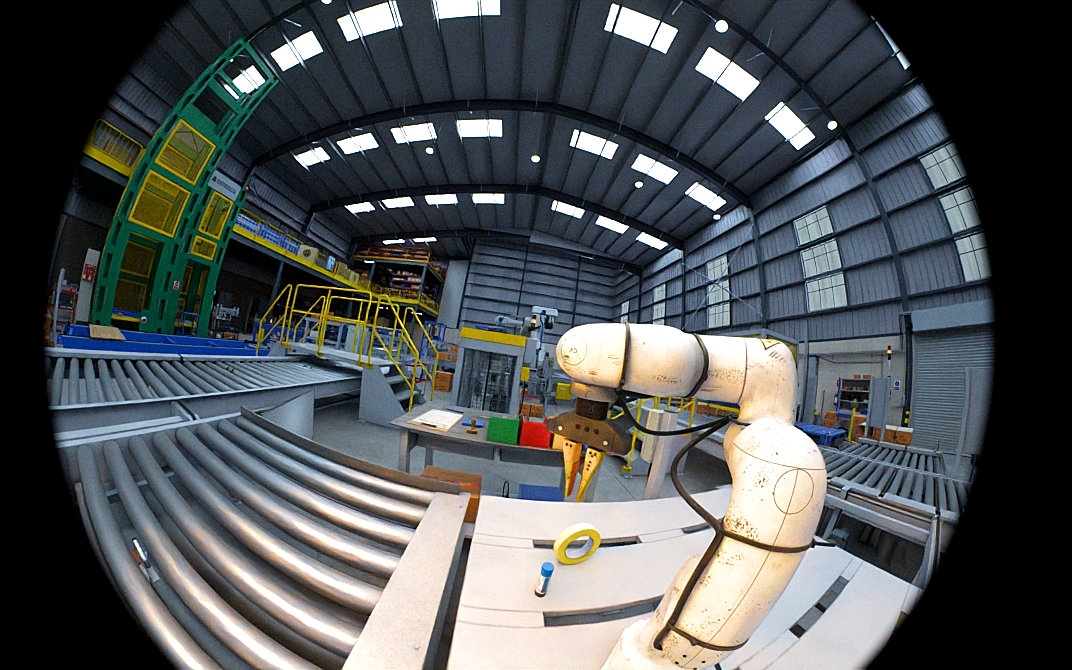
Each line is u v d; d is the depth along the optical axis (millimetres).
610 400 291
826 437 1381
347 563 419
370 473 878
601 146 9142
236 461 531
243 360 1806
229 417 747
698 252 12163
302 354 3287
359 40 3366
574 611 285
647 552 447
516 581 361
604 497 1904
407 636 241
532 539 512
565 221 16668
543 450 1049
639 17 2824
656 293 16997
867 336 2604
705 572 102
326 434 2042
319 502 579
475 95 7006
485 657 175
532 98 7227
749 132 4852
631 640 169
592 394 293
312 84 4338
